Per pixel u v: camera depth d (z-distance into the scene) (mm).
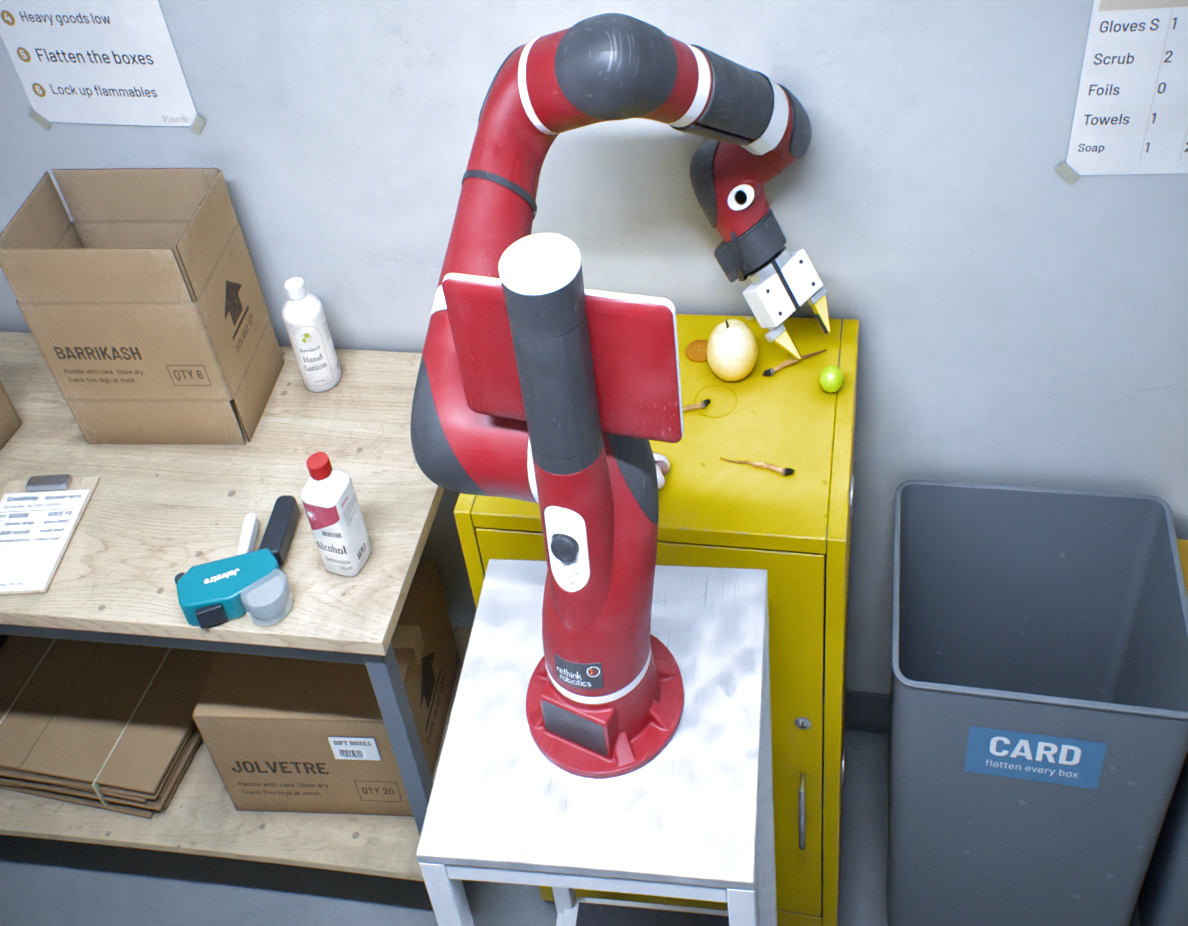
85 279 1996
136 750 2505
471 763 1553
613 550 1389
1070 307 1973
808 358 2001
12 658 2707
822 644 1878
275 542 1955
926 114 1823
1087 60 1732
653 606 1685
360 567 1941
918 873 2259
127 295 2004
